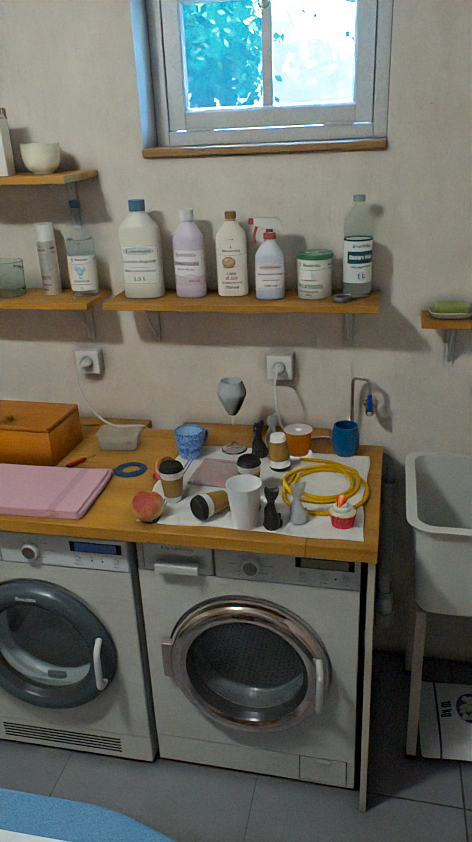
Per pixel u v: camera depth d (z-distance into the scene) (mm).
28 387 2452
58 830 980
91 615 1942
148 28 2026
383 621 2406
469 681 2427
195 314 2207
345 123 2007
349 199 1968
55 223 2187
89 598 1944
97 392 2400
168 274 2173
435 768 2116
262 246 1945
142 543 1860
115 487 1958
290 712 1923
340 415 2237
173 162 2033
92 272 2114
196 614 1868
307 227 2024
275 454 1975
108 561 1870
